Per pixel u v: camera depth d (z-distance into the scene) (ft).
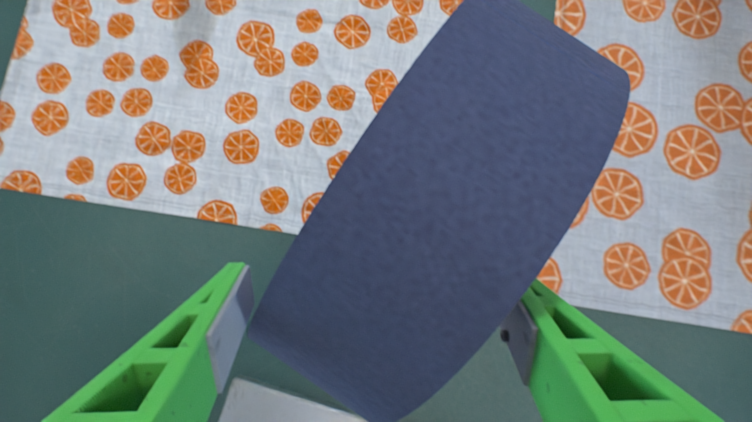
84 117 1.055
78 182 1.030
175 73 1.076
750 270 1.025
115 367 0.228
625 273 1.019
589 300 1.008
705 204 1.047
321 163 1.047
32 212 1.020
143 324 0.985
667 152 1.065
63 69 1.073
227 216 1.022
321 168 1.045
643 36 1.112
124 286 0.998
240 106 1.064
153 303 0.993
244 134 1.054
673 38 1.112
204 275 1.005
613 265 1.021
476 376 0.980
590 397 0.202
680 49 1.108
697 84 1.094
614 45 1.107
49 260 1.004
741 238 1.036
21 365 0.968
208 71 1.077
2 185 1.026
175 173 1.037
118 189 1.029
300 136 1.057
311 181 1.040
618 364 0.229
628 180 1.053
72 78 1.069
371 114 1.068
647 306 1.008
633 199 1.046
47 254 1.006
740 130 1.076
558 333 0.247
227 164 1.042
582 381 0.212
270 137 1.055
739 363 0.995
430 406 0.969
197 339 0.249
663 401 0.199
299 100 1.071
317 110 1.068
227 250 1.014
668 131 1.074
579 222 1.035
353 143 1.056
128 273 1.002
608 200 1.045
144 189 1.030
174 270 1.005
